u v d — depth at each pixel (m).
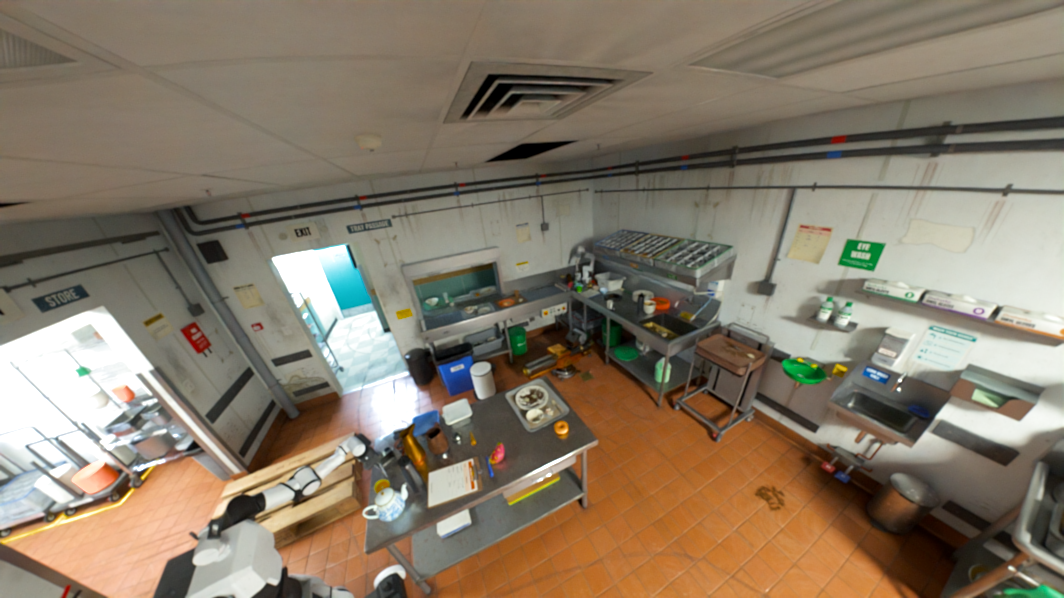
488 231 3.666
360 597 1.697
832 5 0.465
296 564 1.889
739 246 2.375
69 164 0.684
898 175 1.417
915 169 1.351
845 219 1.688
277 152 1.116
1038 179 1.007
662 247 2.835
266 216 2.640
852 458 1.920
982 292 1.242
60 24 0.260
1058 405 1.082
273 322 3.014
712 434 2.556
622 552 1.807
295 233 2.765
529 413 1.895
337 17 0.382
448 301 4.125
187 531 2.129
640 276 3.619
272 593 0.917
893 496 1.593
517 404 2.008
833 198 1.714
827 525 1.756
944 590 1.200
